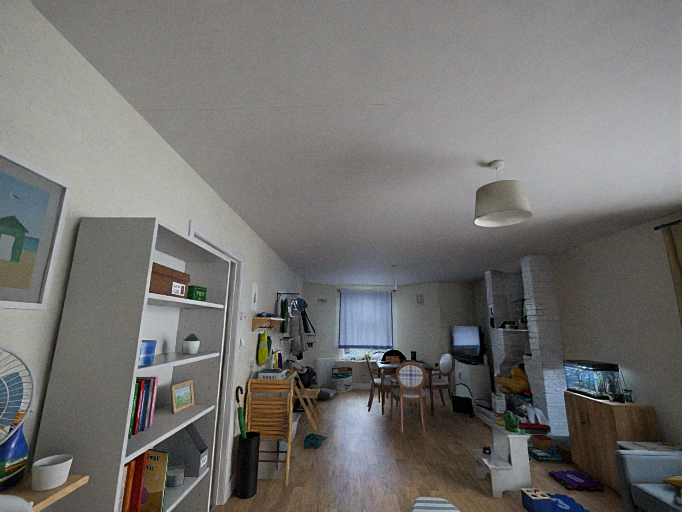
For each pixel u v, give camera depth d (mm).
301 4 974
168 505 1270
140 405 1240
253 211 2757
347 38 1087
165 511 1229
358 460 3380
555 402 3886
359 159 1876
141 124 1507
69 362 1033
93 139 1222
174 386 1531
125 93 1360
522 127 1558
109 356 1034
